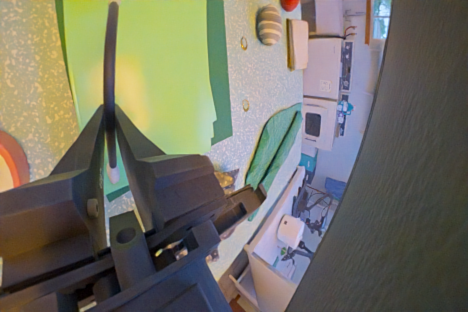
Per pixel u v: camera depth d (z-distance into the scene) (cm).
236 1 25.7
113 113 7.4
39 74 7.8
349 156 260.6
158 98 15.7
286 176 67.9
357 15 154.2
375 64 169.4
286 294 87.9
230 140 33.7
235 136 34.7
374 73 175.7
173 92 16.9
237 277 250.4
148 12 12.1
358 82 199.8
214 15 22.8
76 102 9.2
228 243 41.9
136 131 7.1
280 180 62.8
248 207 9.4
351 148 251.9
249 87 34.9
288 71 49.2
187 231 5.4
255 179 45.2
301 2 194.0
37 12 6.0
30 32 6.1
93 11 8.2
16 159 6.2
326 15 152.5
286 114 53.0
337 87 171.5
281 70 45.2
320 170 324.0
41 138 9.1
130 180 7.5
